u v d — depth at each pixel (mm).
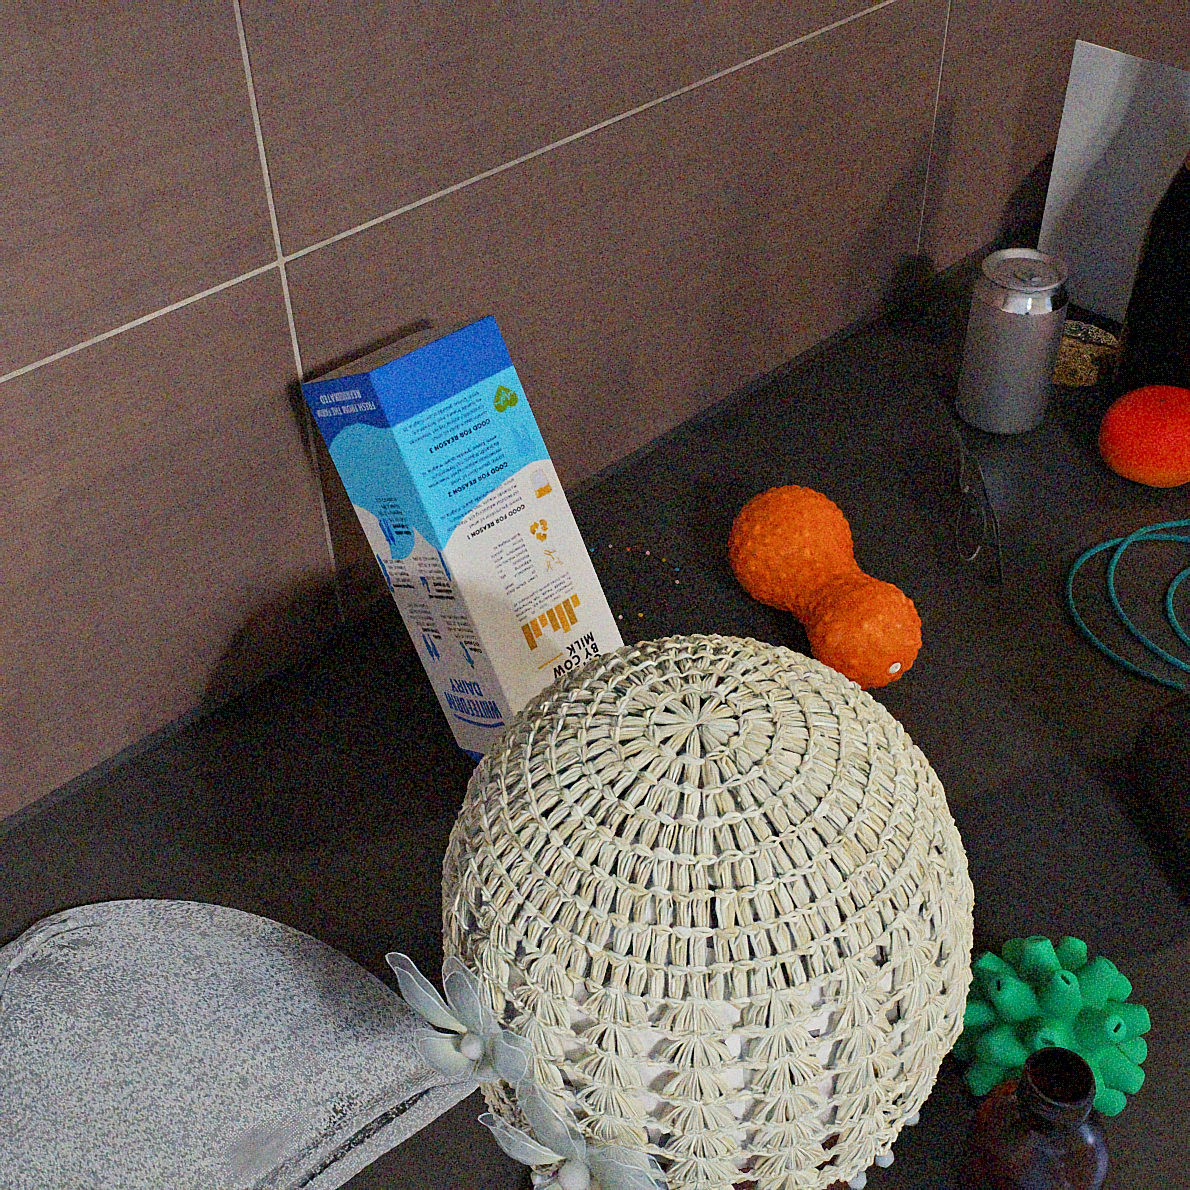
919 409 1174
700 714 473
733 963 438
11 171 699
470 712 861
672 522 1075
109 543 835
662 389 1122
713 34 984
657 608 1004
